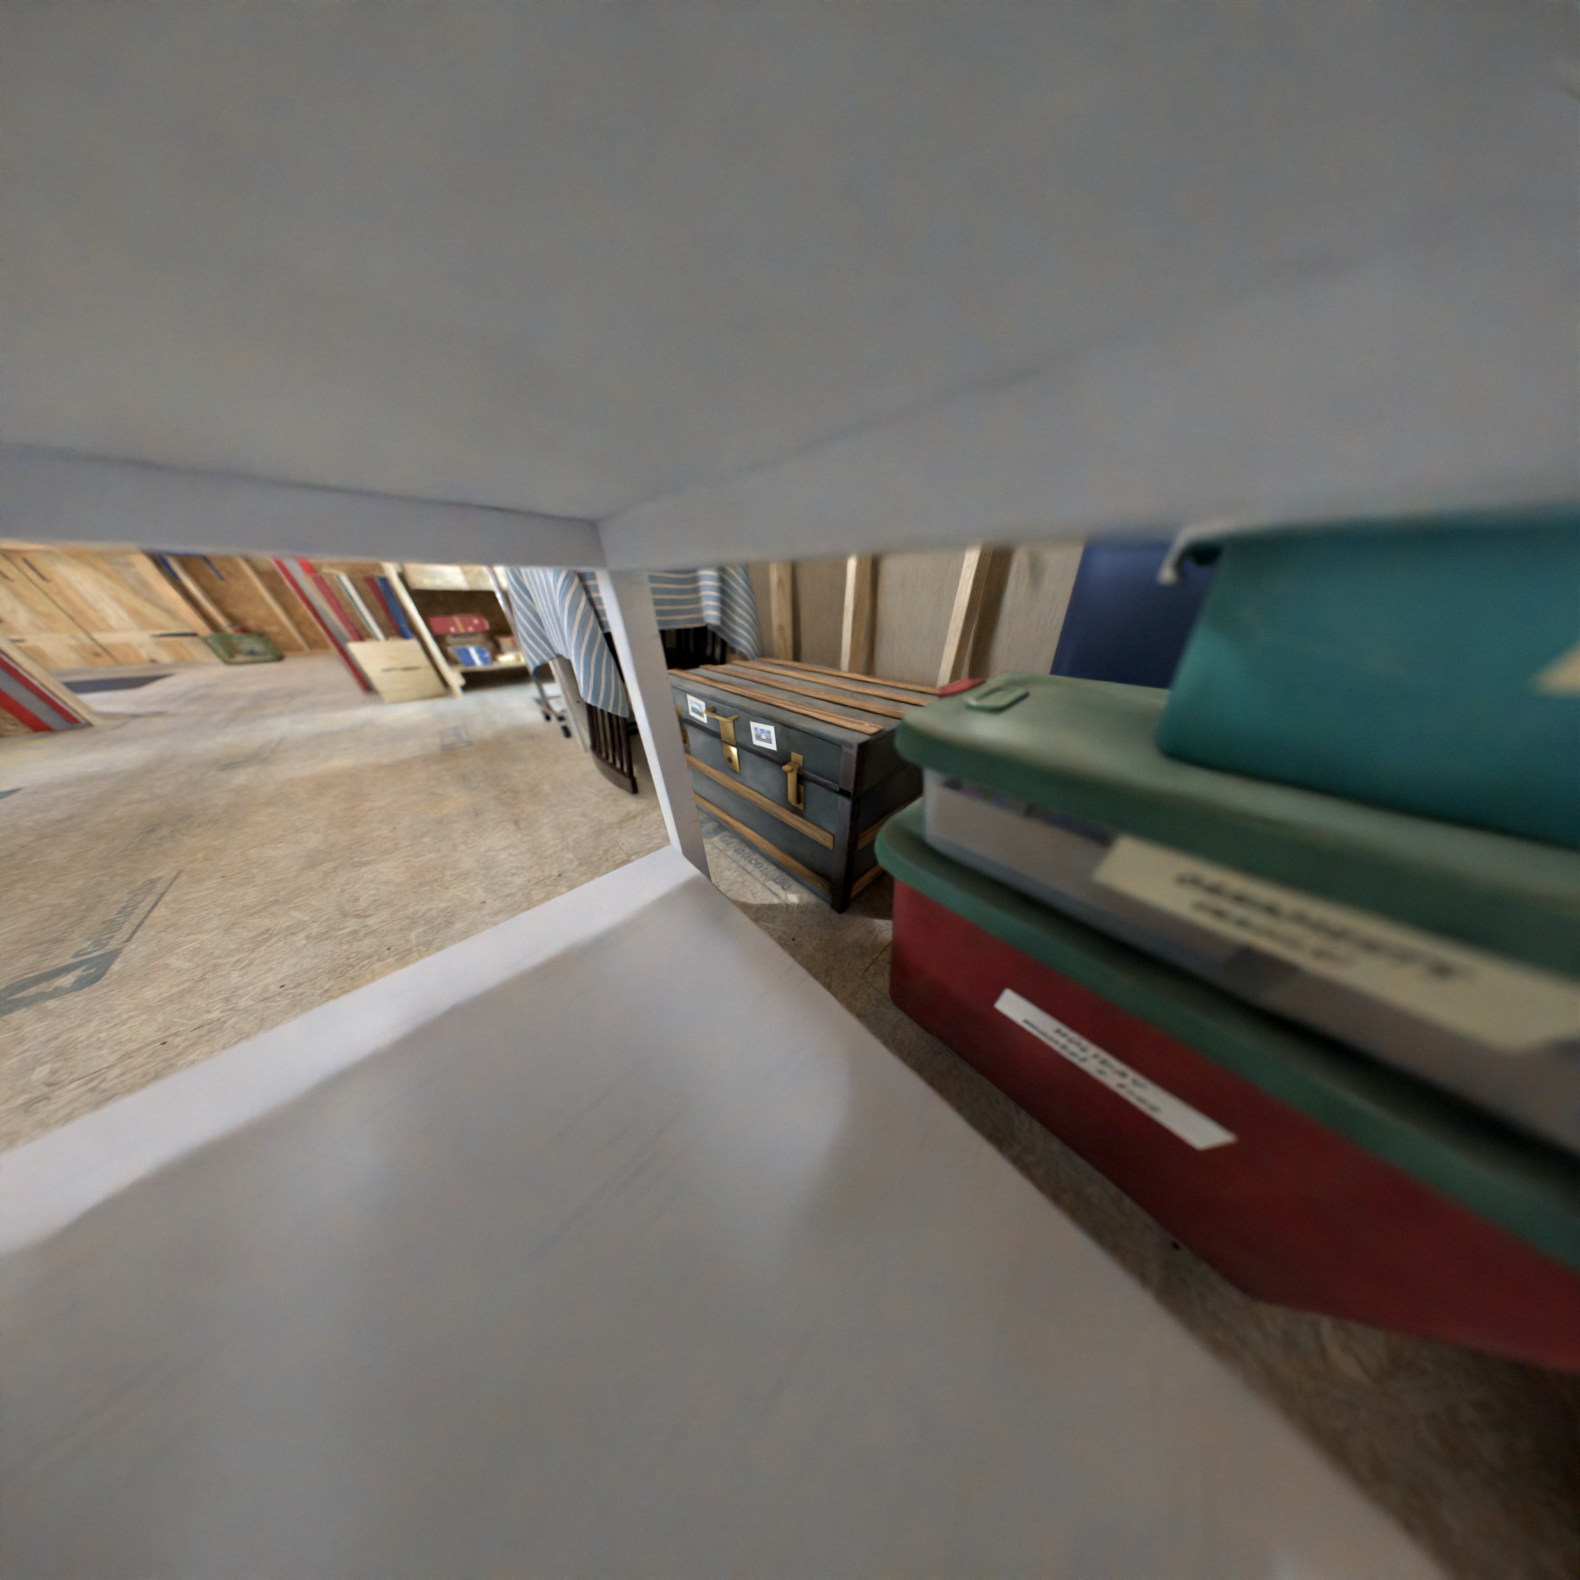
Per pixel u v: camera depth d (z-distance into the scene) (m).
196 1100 0.337
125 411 0.151
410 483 0.250
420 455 0.197
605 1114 0.331
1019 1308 0.243
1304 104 0.054
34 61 0.051
